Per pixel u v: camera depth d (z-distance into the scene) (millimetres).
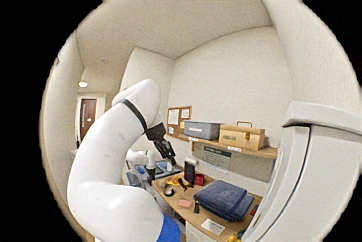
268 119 629
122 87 947
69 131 643
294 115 54
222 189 697
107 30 343
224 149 875
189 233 483
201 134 760
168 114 1468
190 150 1164
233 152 817
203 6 400
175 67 1411
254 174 688
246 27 601
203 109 1030
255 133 502
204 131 740
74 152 648
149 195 80
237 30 683
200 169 1064
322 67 64
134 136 151
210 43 943
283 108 549
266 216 65
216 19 570
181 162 1286
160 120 321
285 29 184
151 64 1167
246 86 727
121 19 307
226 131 628
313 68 108
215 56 909
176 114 1325
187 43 1016
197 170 1095
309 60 114
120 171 106
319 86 104
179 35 844
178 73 1343
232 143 599
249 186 705
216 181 817
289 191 56
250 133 523
